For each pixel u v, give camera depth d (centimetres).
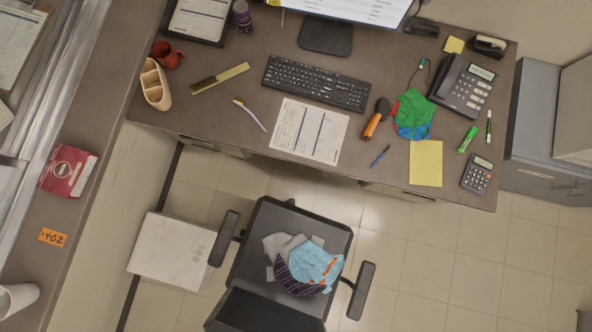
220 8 135.2
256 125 127.3
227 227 125.9
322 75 130.4
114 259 150.7
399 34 136.7
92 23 103.3
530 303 190.5
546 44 136.4
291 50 133.6
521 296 191.0
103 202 129.9
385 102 127.2
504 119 131.4
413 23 131.1
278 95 129.9
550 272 194.1
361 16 119.4
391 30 136.9
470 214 198.8
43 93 97.7
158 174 175.3
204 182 196.8
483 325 187.3
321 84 129.2
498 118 131.3
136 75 102.1
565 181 148.8
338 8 117.5
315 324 117.4
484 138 129.6
